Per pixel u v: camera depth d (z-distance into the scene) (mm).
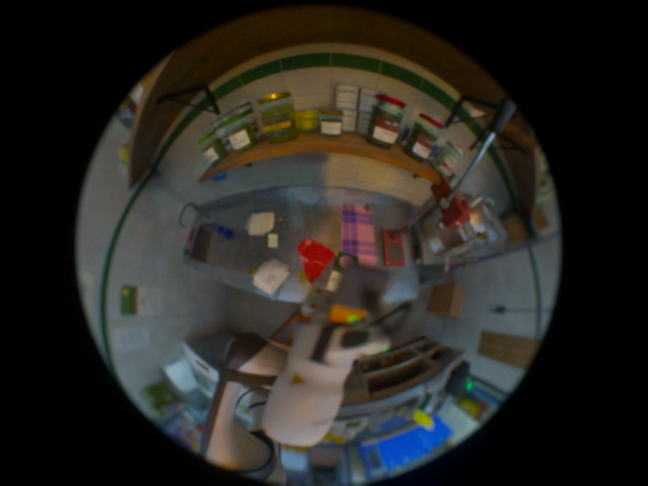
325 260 559
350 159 424
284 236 625
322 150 205
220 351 542
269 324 1225
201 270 569
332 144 194
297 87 108
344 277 73
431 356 492
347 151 200
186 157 212
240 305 1298
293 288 539
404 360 658
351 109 157
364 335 83
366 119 179
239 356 81
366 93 92
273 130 162
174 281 469
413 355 668
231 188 592
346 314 89
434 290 1165
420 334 992
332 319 119
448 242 347
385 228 623
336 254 586
